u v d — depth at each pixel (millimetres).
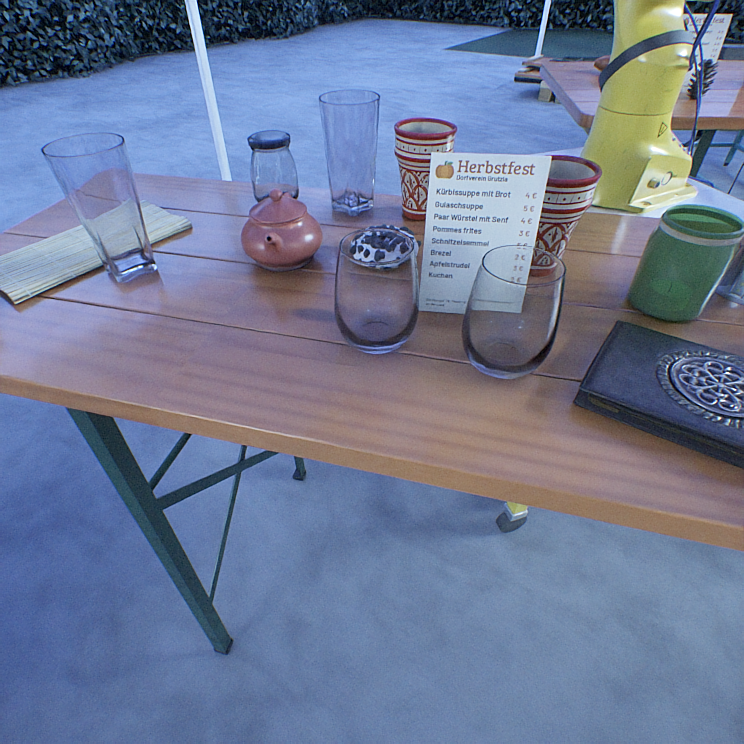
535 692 910
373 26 7854
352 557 1117
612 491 342
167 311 522
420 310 512
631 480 348
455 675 934
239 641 988
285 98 4383
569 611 1017
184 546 1147
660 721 872
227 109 4140
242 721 887
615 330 446
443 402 411
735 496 336
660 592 1042
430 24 7878
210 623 871
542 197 440
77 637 1001
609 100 755
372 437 384
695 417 364
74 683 938
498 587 1058
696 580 1060
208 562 1116
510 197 445
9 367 458
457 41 6557
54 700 918
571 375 432
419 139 588
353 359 455
